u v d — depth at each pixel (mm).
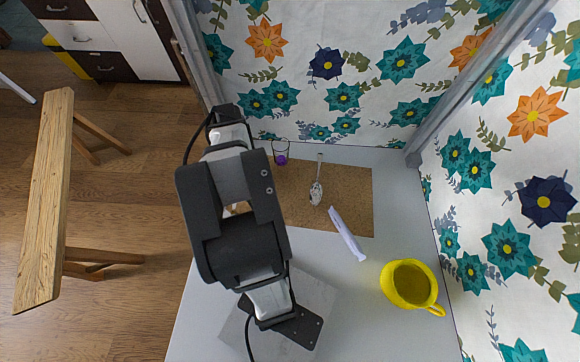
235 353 499
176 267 1361
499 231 427
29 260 900
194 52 478
